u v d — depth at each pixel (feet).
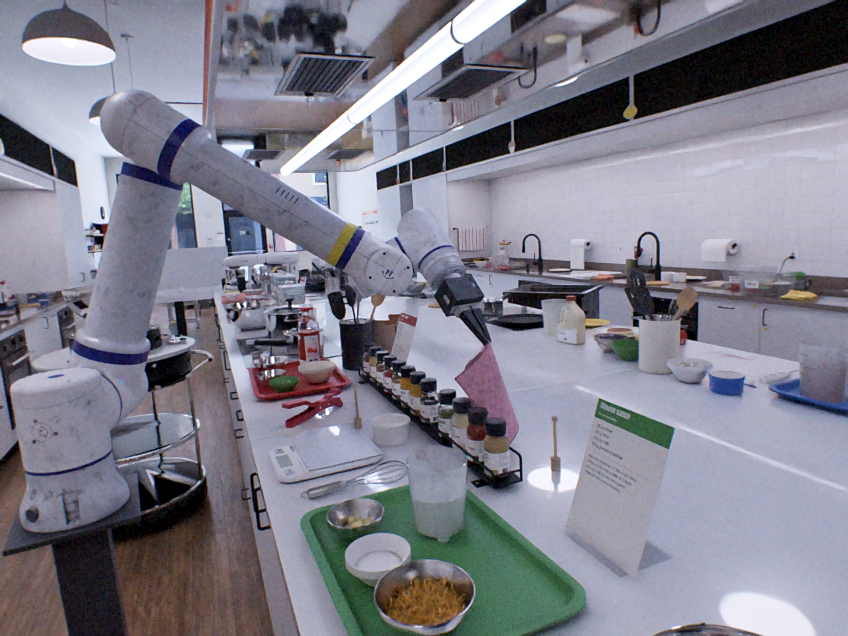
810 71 9.253
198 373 19.025
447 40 5.972
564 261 19.717
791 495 2.935
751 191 12.801
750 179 12.790
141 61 20.495
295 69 6.914
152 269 3.915
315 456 3.680
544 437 3.951
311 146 13.138
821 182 11.300
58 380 3.378
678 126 12.052
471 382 3.770
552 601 2.203
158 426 9.613
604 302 14.951
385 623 1.931
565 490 3.152
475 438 3.406
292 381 5.468
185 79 23.188
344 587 2.351
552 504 3.003
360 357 6.117
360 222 44.031
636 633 2.021
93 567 3.565
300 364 6.144
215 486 10.231
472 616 2.143
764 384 4.861
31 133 15.679
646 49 15.248
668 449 2.301
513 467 3.491
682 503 2.929
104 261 3.802
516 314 8.939
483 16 5.254
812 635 1.946
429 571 2.234
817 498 2.885
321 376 5.568
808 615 2.046
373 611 2.201
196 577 7.462
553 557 2.523
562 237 19.781
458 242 23.700
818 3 8.994
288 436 4.236
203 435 12.949
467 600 2.073
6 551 3.128
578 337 6.798
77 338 3.840
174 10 16.118
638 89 12.992
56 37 7.802
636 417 2.495
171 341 9.200
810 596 2.148
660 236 15.540
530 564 2.431
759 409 4.253
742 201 13.047
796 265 11.990
